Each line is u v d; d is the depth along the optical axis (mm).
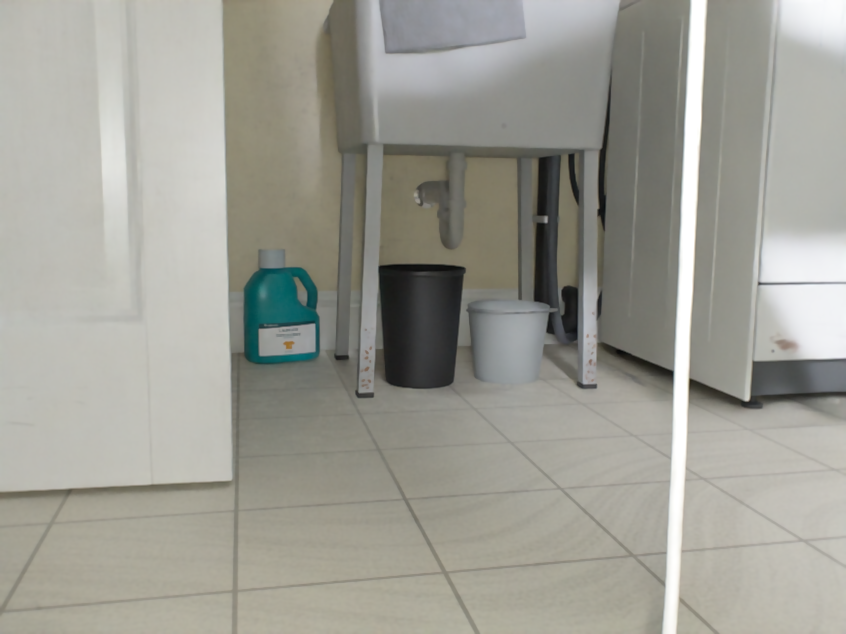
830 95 1568
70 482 1139
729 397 1765
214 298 1138
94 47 1068
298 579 907
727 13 1655
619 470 1283
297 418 1556
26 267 1092
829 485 1227
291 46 2126
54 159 1079
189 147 1103
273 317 2036
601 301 2348
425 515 1093
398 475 1247
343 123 1887
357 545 996
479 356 1884
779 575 931
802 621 830
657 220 1954
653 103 1962
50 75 1063
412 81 1623
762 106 1553
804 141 1570
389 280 1783
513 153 1941
